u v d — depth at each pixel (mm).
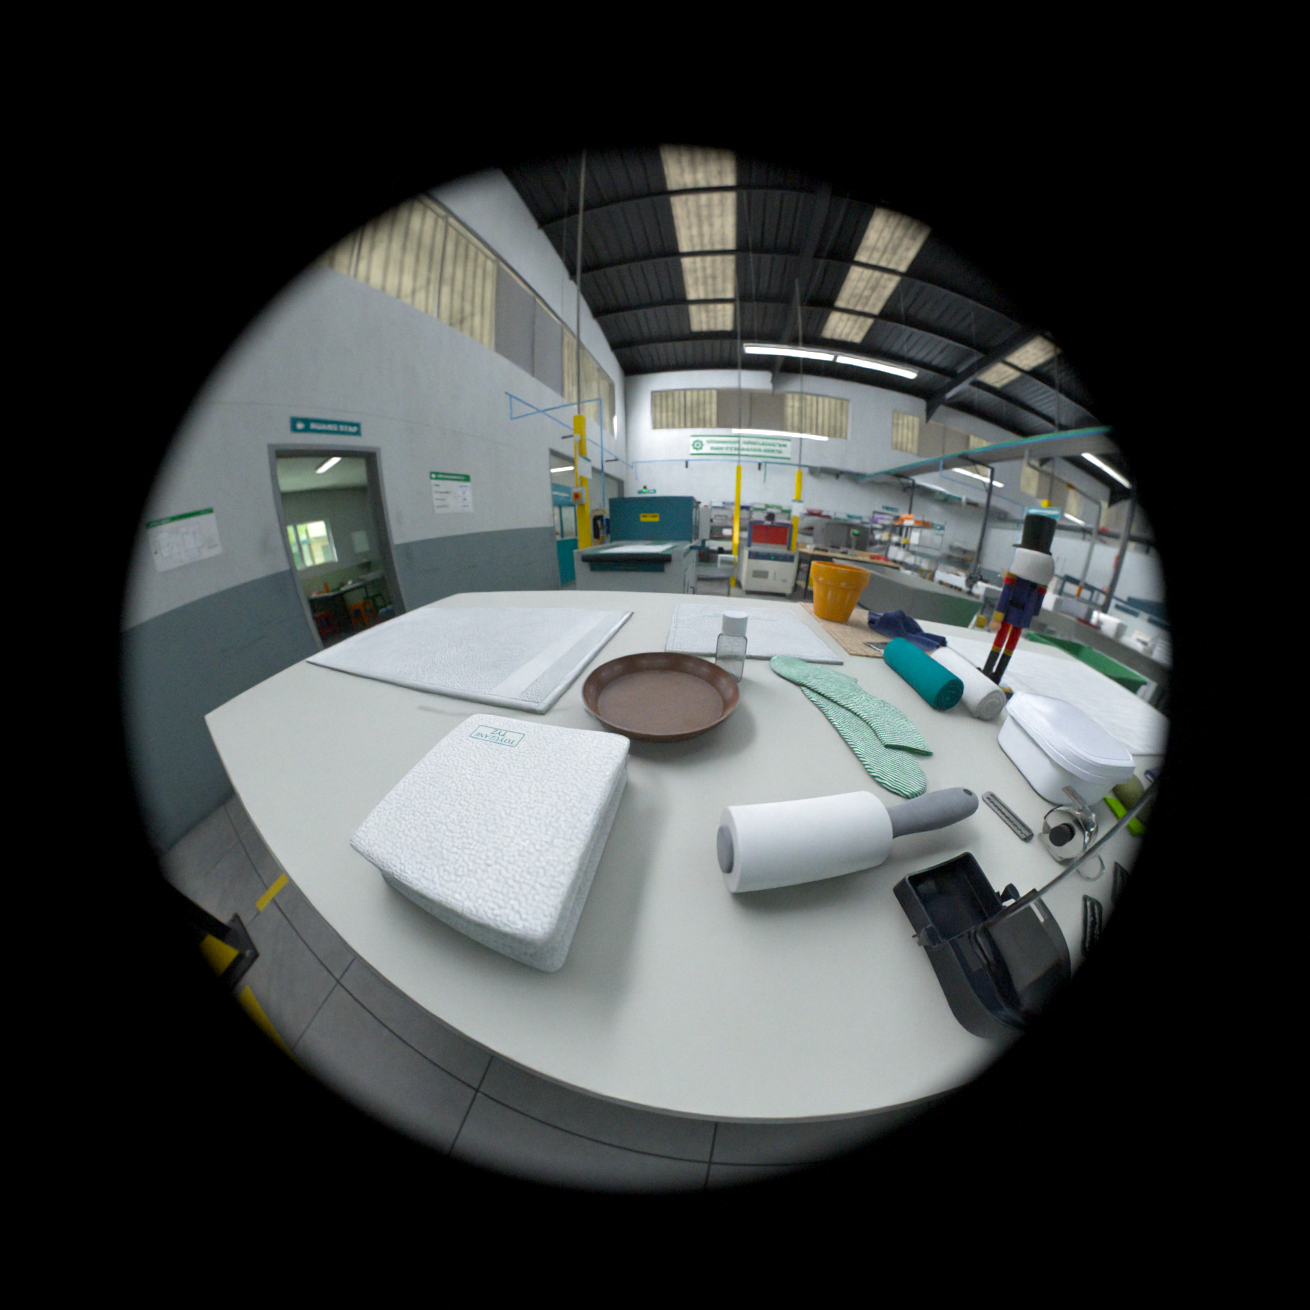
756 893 146
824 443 6347
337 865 132
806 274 2271
